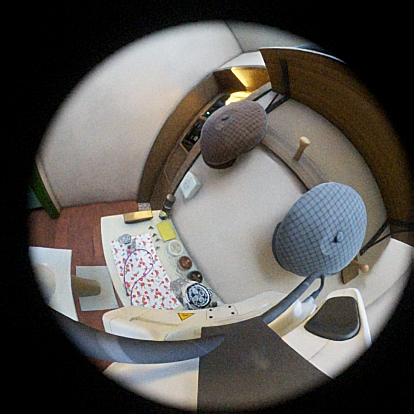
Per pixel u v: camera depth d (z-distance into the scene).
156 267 0.314
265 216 0.260
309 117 0.111
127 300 0.143
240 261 0.320
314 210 0.111
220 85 0.346
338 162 0.107
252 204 0.277
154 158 0.807
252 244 0.291
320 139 0.121
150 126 0.494
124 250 0.245
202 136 0.228
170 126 0.594
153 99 0.264
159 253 0.367
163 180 0.970
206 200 0.366
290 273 0.226
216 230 0.358
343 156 0.089
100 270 0.340
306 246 0.128
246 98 0.185
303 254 0.135
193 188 0.352
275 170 0.225
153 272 0.291
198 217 0.400
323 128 0.099
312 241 0.118
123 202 0.939
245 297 0.324
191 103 0.463
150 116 0.401
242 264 0.317
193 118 0.633
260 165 0.246
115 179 0.636
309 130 0.132
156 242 0.386
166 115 0.490
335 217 0.085
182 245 0.485
